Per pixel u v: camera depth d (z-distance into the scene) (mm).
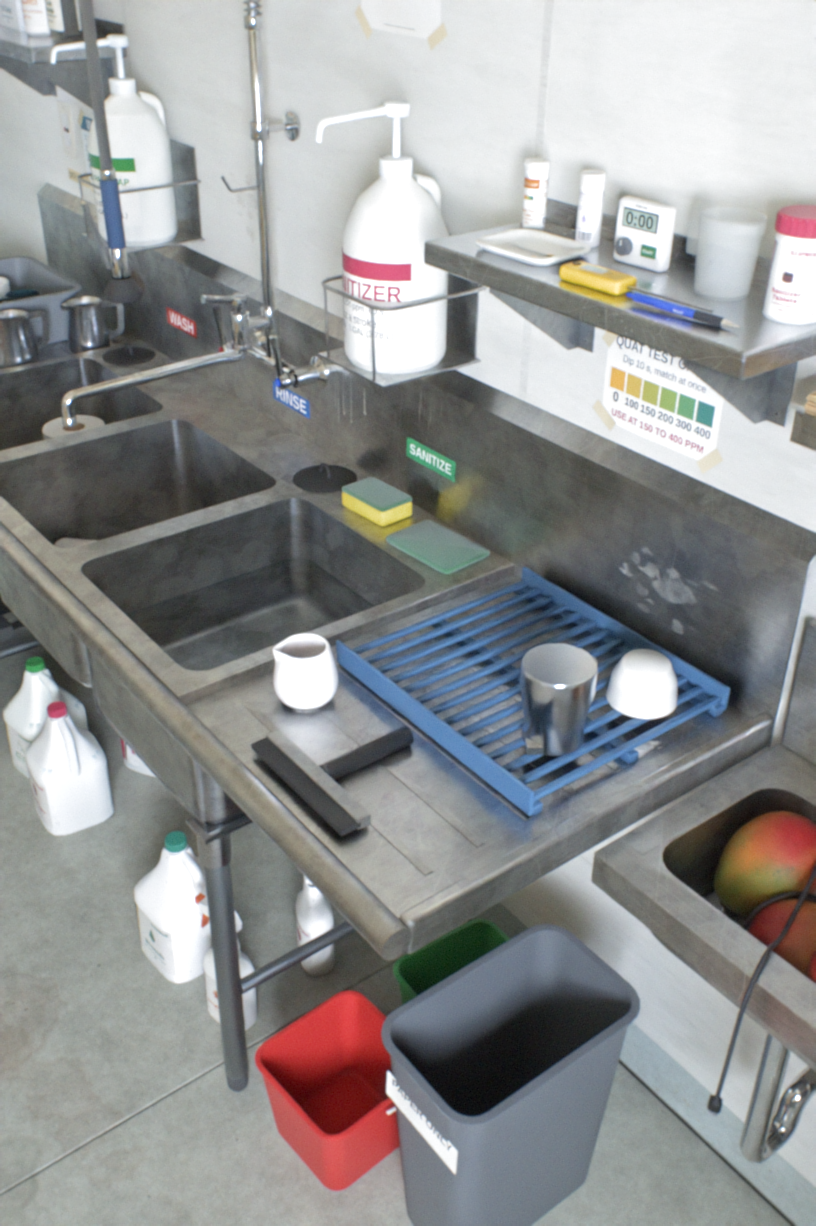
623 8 1414
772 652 1502
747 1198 1938
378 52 1795
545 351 1706
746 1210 1921
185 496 2442
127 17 2375
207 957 2155
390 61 1779
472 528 1933
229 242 2334
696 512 1530
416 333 1734
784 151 1303
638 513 1615
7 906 2463
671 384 1533
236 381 2430
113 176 1868
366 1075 2101
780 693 1514
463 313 1822
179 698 1568
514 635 1729
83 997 2266
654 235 1397
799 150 1289
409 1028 1747
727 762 1506
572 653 1454
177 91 2310
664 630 1647
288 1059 2011
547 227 1591
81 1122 2043
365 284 1701
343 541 2003
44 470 2234
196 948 2260
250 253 2283
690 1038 1950
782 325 1253
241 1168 1973
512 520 1842
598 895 2030
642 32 1403
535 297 1397
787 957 1320
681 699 1562
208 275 2386
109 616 1731
